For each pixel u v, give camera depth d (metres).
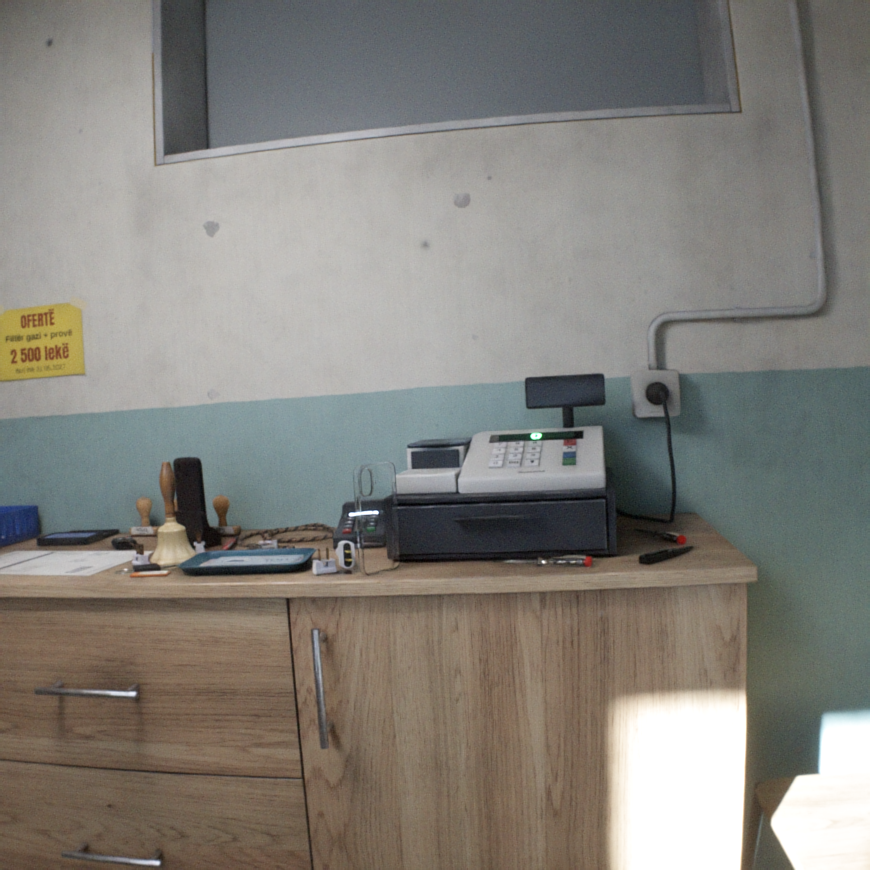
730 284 1.555
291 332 1.682
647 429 1.596
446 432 1.652
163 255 1.710
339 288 1.662
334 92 1.900
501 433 1.455
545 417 1.623
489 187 1.607
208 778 1.247
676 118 1.546
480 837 1.192
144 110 1.695
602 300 1.592
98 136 1.714
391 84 1.880
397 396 1.661
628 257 1.579
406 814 1.205
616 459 1.609
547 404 1.502
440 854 1.203
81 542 1.609
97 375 1.749
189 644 1.235
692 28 1.774
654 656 1.138
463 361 1.638
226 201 1.683
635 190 1.568
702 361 1.573
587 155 1.576
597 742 1.158
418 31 1.862
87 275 1.737
